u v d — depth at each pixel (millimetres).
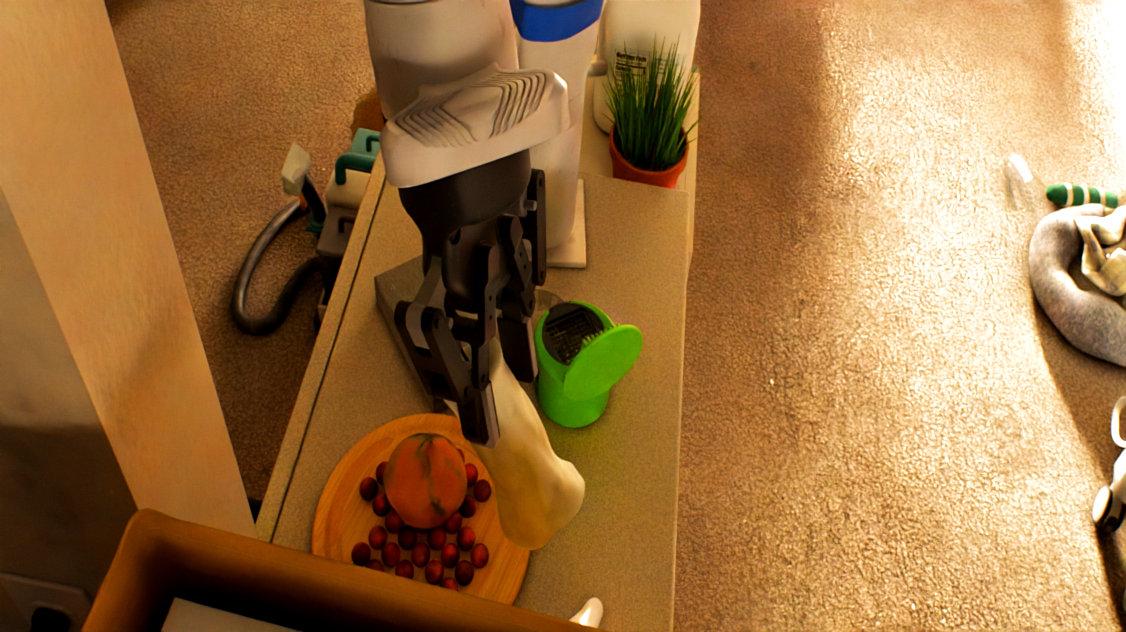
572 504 598
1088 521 2067
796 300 2358
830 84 2862
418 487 819
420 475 820
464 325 505
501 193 463
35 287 466
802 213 2537
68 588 676
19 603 701
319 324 2104
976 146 2756
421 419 928
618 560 879
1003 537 2026
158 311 590
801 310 2341
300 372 2108
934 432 2167
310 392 954
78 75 474
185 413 647
